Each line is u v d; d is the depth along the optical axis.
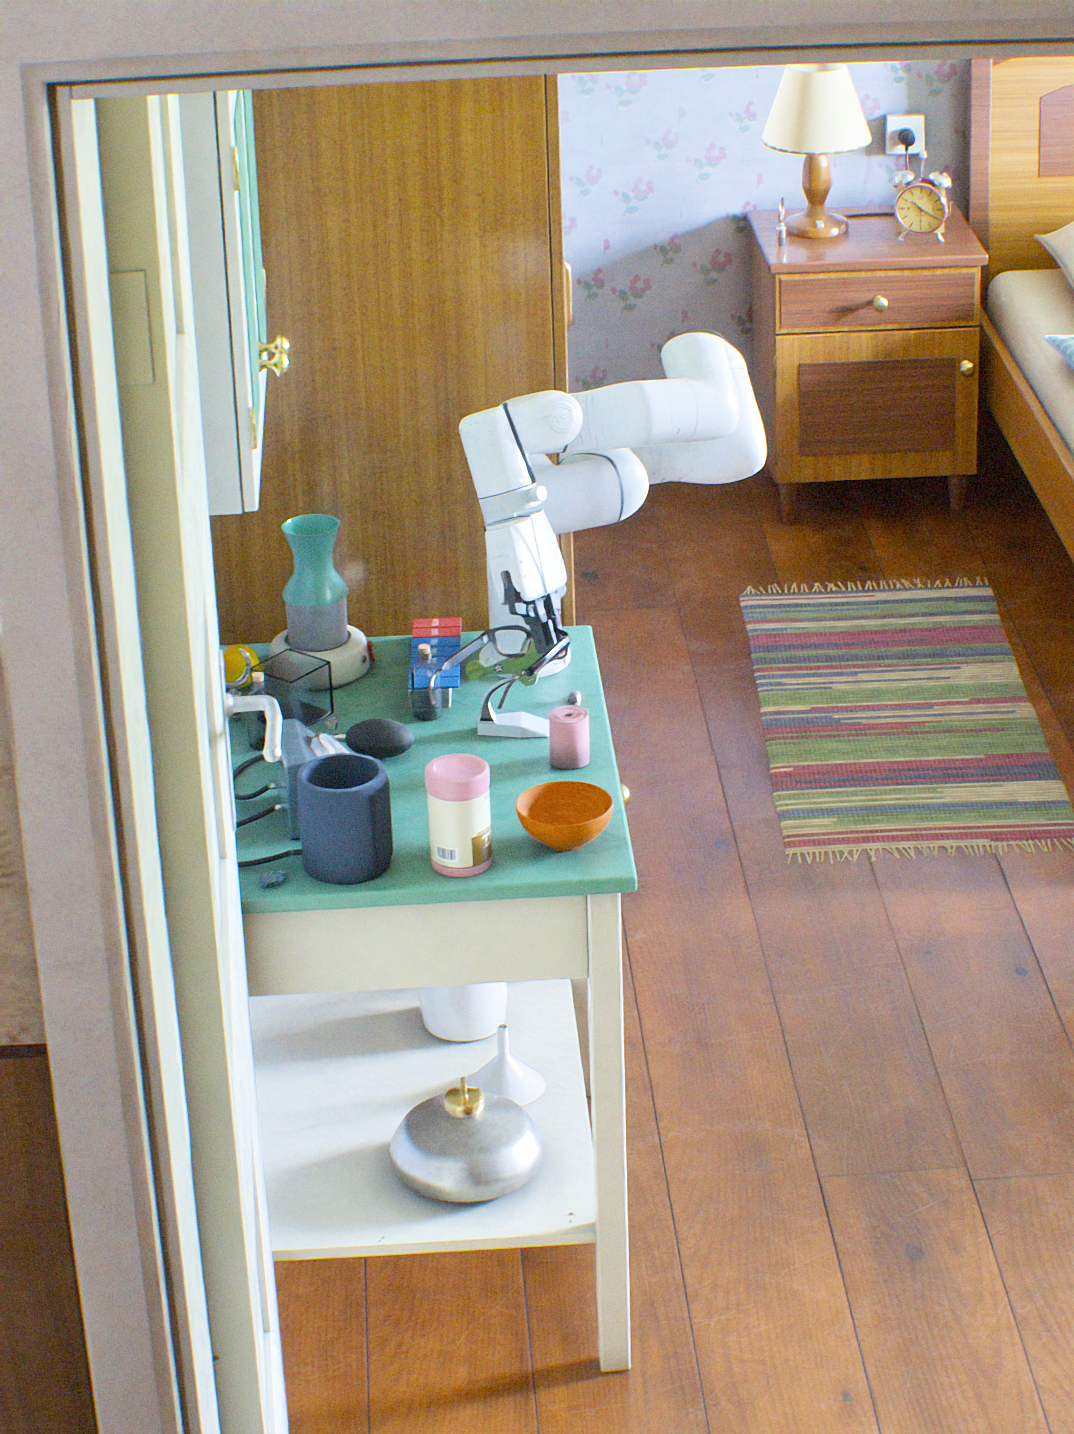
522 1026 4.502
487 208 4.234
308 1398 4.079
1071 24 2.099
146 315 2.376
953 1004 4.939
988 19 2.091
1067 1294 4.231
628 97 6.691
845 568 6.530
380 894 3.769
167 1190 2.462
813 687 6.003
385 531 4.422
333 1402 4.070
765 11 2.079
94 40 2.056
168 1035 2.496
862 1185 4.492
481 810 3.768
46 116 2.082
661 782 5.670
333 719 4.082
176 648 2.496
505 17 2.069
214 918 2.603
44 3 2.042
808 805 5.562
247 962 3.825
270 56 2.073
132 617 2.383
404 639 4.431
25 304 2.131
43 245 2.118
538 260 4.269
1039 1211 4.414
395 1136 4.149
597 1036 3.890
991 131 6.703
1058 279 6.695
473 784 3.745
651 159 6.753
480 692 4.265
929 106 6.741
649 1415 4.027
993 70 6.645
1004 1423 3.982
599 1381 4.097
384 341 4.304
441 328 4.302
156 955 2.429
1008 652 6.123
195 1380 2.543
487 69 2.101
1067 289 6.628
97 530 2.223
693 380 4.114
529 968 3.854
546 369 4.337
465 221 4.239
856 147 6.483
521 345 4.320
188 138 3.470
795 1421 4.005
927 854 5.392
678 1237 4.391
